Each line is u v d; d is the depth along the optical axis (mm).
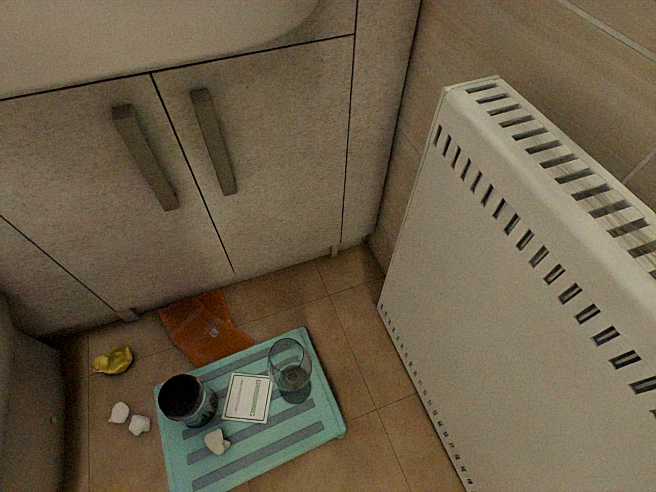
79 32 304
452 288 488
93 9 295
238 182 708
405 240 587
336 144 720
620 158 344
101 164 575
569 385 334
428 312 585
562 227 290
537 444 409
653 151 316
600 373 297
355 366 934
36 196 579
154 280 861
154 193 616
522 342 381
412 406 881
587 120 363
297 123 646
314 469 807
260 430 728
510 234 350
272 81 566
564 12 353
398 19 558
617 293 262
